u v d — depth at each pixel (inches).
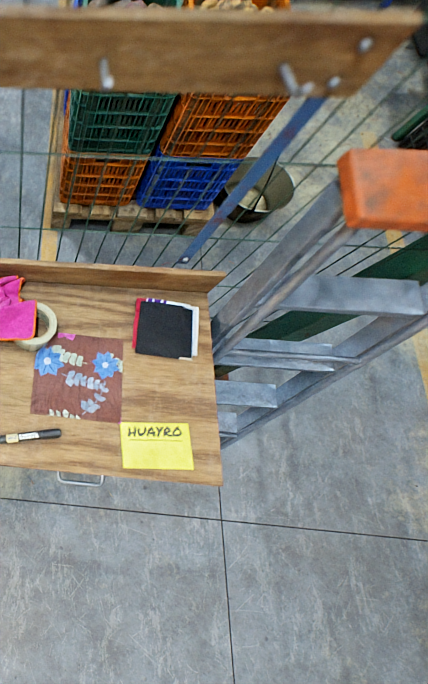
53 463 30.36
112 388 31.99
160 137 59.17
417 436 61.16
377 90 83.64
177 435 30.58
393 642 52.94
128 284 34.17
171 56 16.40
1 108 86.23
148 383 32.06
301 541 57.20
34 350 33.00
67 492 60.58
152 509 59.34
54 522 59.30
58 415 31.45
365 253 71.54
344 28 14.85
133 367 32.53
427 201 20.29
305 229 24.54
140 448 30.38
